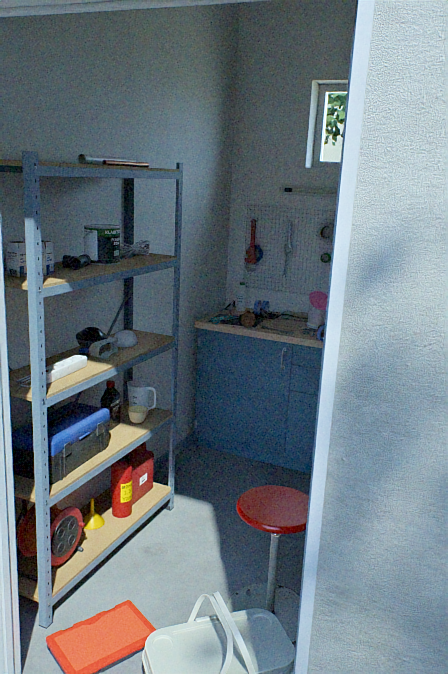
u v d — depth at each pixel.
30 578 2.465
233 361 3.695
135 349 2.771
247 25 3.754
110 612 2.424
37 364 2.102
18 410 2.485
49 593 2.366
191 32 3.274
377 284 1.182
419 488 1.238
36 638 2.332
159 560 2.823
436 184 1.100
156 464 3.637
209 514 3.219
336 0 3.516
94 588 2.618
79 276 2.250
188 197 3.517
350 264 1.195
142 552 2.875
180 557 2.852
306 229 3.859
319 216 3.806
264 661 1.963
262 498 2.421
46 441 2.205
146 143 3.039
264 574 2.763
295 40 3.656
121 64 2.761
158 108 3.090
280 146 3.833
